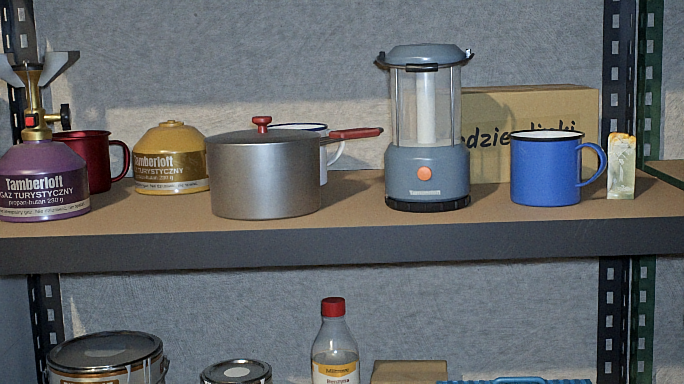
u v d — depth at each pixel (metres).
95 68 1.335
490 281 1.395
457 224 0.942
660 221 0.941
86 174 1.065
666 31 1.324
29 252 0.948
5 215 1.025
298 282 1.396
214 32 1.325
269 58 1.332
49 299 1.371
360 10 1.319
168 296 1.400
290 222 0.977
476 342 1.413
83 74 1.337
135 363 1.184
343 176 1.276
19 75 1.031
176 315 1.406
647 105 1.315
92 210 1.083
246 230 0.944
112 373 1.169
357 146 1.356
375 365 1.337
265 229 0.944
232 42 1.328
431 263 1.390
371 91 1.341
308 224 0.963
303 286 1.397
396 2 1.317
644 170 1.293
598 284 1.367
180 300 1.401
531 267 1.391
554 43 1.327
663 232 0.943
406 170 0.999
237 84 1.339
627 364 1.420
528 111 1.160
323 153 1.194
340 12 1.319
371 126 1.350
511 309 1.403
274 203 0.985
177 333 1.411
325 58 1.332
